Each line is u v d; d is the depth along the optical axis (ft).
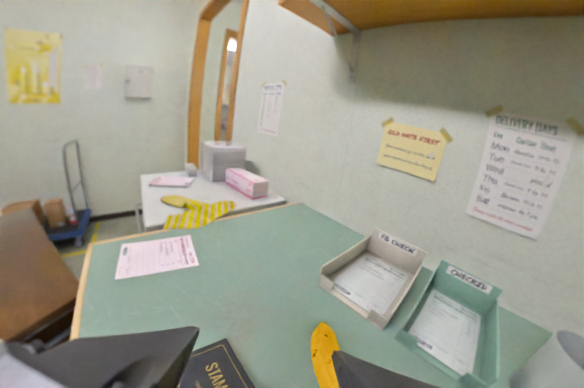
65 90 3.413
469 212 1.028
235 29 6.008
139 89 4.657
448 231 1.153
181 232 1.327
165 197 1.809
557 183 0.621
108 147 4.761
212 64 6.052
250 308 0.840
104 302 0.644
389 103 1.369
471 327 0.714
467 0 0.659
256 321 0.776
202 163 2.789
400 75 1.256
